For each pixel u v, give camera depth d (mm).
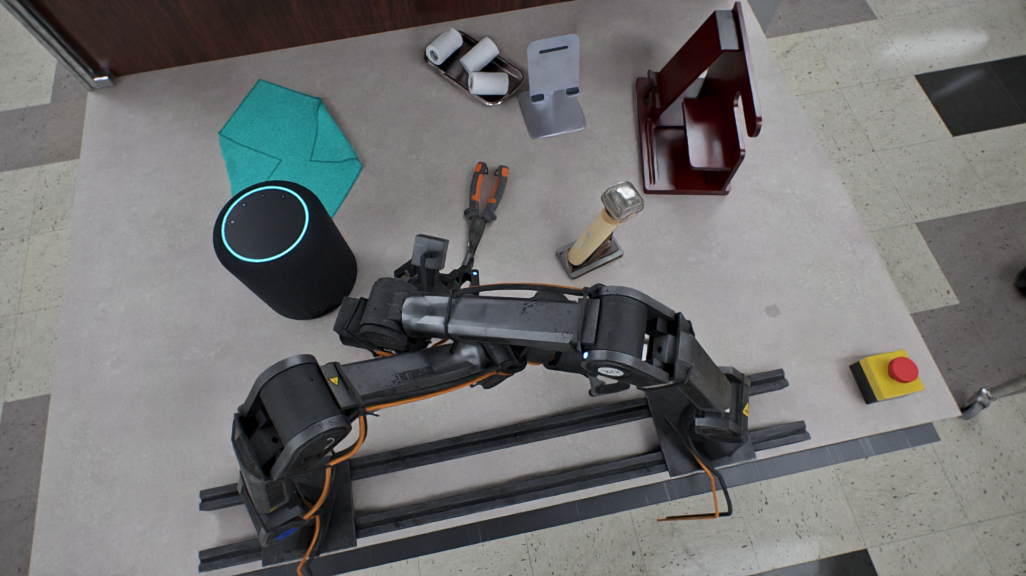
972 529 1561
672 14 1282
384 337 662
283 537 729
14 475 1679
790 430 884
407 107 1194
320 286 917
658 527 1582
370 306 663
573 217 1079
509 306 611
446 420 933
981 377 1726
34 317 1879
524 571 1546
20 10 1043
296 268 840
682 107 1077
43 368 1808
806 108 2145
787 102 1175
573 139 1151
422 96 1204
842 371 949
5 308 1894
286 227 848
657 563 1546
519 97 1191
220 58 1257
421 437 923
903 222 1943
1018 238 1909
